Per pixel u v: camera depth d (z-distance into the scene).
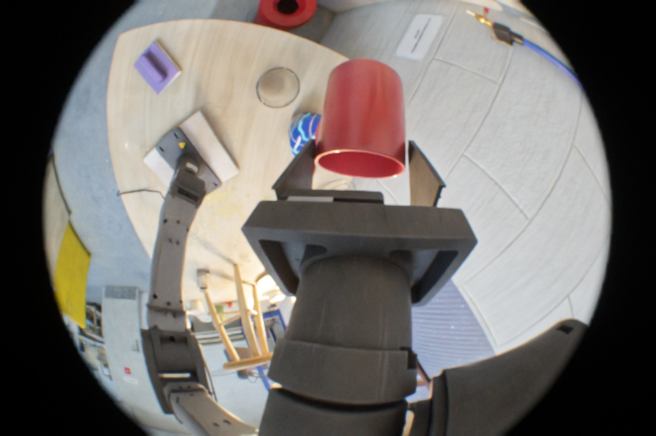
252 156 0.393
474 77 0.236
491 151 0.255
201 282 0.570
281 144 0.407
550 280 0.120
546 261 0.140
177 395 0.055
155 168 0.258
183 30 0.107
